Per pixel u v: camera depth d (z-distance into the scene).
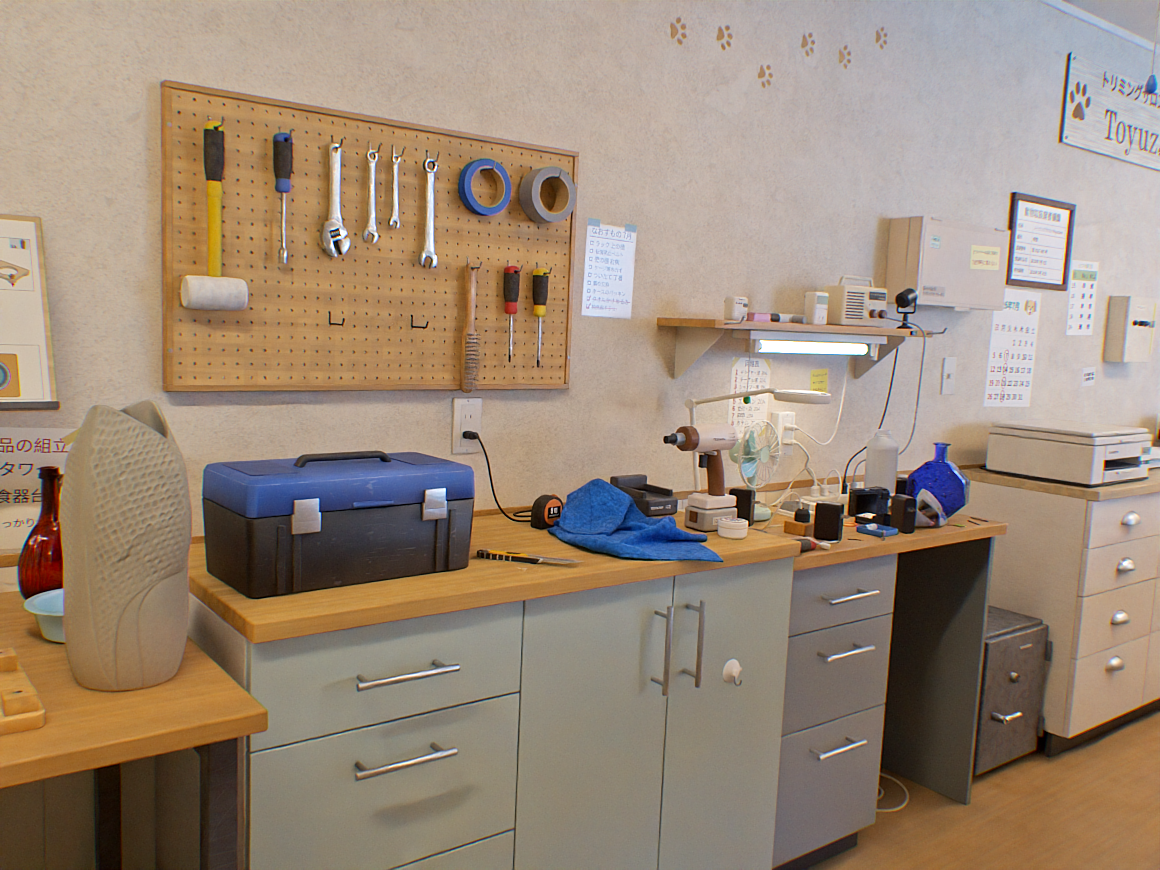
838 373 2.858
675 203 2.404
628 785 1.846
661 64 2.326
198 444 1.787
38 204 1.589
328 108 1.828
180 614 1.256
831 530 2.286
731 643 1.971
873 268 2.897
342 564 1.548
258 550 1.456
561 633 1.704
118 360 1.689
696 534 1.985
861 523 2.521
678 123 2.379
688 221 2.437
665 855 1.930
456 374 2.067
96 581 1.190
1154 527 3.220
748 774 2.052
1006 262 3.113
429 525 1.637
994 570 3.198
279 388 1.836
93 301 1.654
